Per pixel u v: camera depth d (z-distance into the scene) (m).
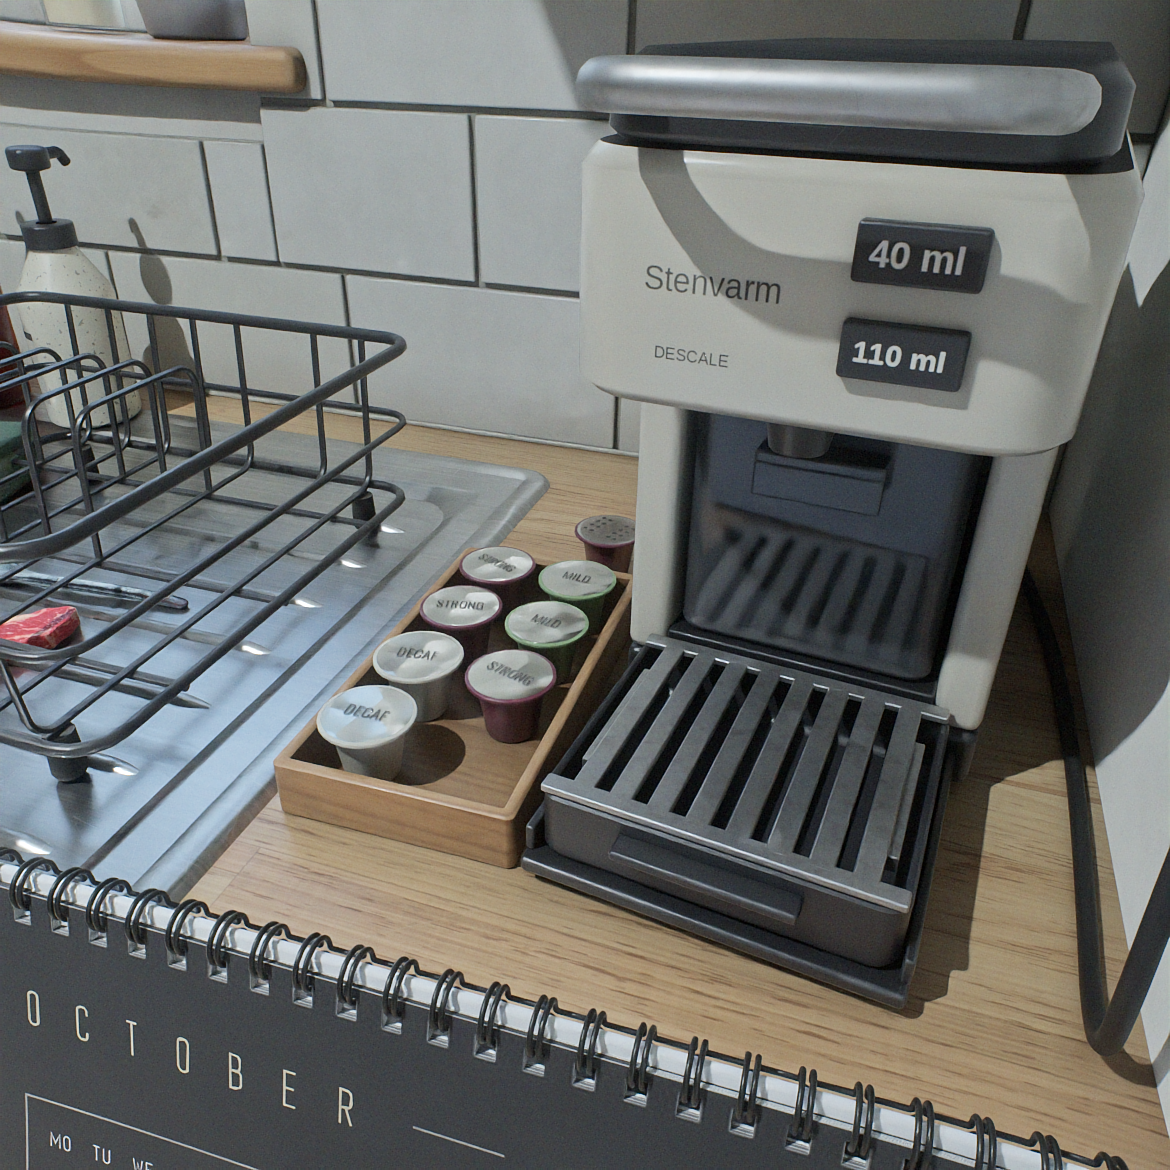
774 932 0.301
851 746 0.335
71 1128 0.192
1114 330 0.504
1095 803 0.373
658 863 0.298
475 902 0.326
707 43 0.256
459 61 0.581
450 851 0.343
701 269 0.251
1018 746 0.402
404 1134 0.169
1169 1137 0.263
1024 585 0.496
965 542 0.442
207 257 0.706
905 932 0.286
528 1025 0.158
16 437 0.598
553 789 0.314
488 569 0.458
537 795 0.352
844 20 0.509
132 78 0.637
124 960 0.177
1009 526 0.318
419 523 0.580
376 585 0.513
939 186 0.222
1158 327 0.418
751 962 0.308
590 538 0.498
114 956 0.178
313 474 0.577
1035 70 0.178
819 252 0.237
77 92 0.681
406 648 0.398
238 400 0.746
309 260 0.675
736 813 0.305
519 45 0.566
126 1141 0.188
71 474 0.571
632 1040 0.154
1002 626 0.335
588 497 0.606
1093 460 0.498
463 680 0.427
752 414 0.265
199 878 0.333
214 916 0.178
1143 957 0.234
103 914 0.177
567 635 0.409
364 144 0.623
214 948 0.171
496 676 0.383
